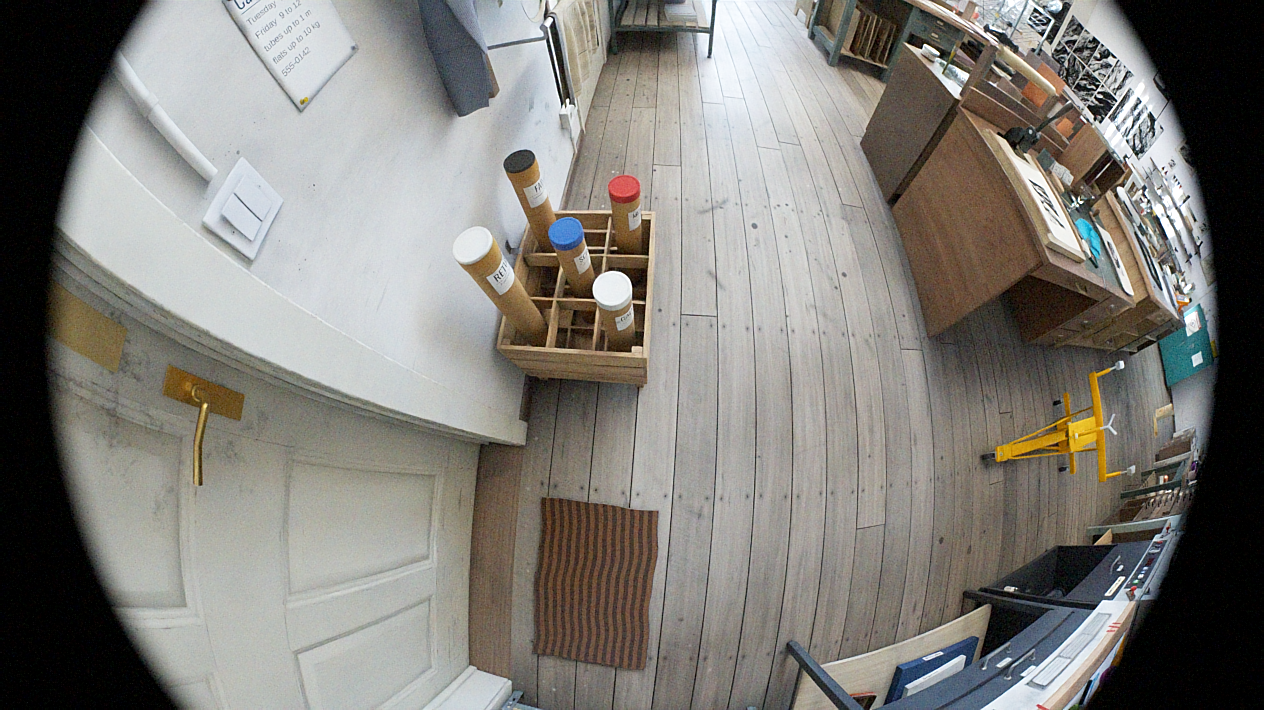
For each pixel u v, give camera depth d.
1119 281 0.477
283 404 0.391
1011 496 0.908
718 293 1.360
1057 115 0.416
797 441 1.137
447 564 0.871
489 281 0.659
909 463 1.059
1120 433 0.775
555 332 0.978
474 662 0.857
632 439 1.176
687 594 0.967
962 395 1.129
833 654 0.808
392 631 0.546
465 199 0.725
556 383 1.260
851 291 1.340
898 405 1.149
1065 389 1.035
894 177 1.410
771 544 1.011
